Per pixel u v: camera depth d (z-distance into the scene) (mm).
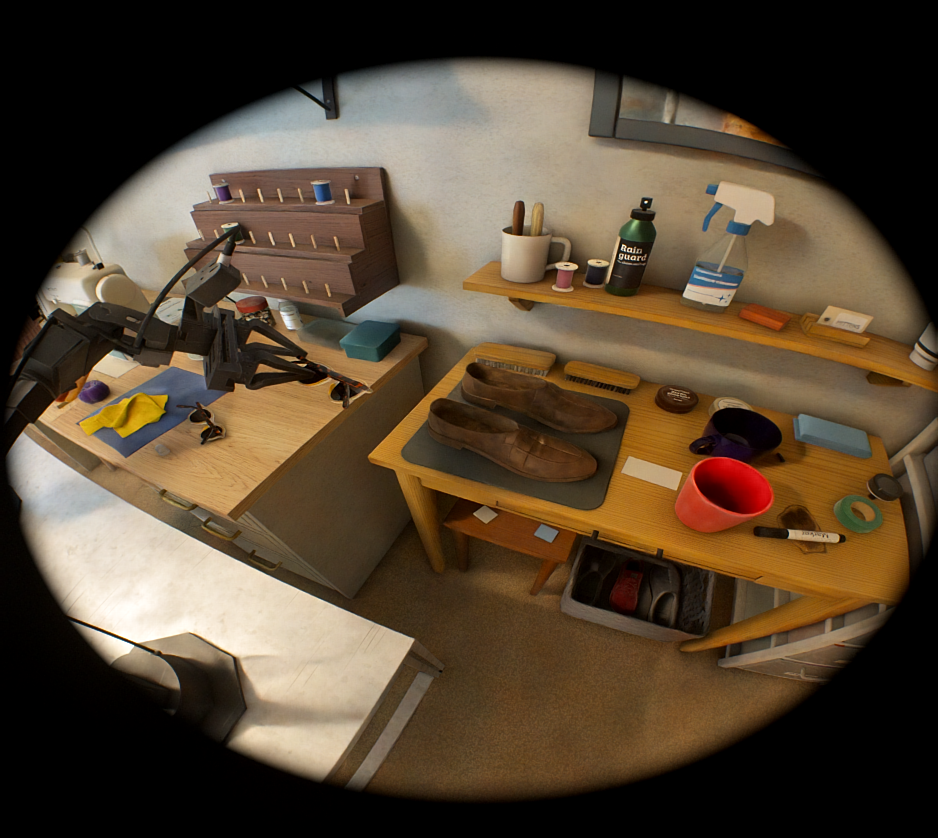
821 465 624
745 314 553
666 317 564
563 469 579
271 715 431
